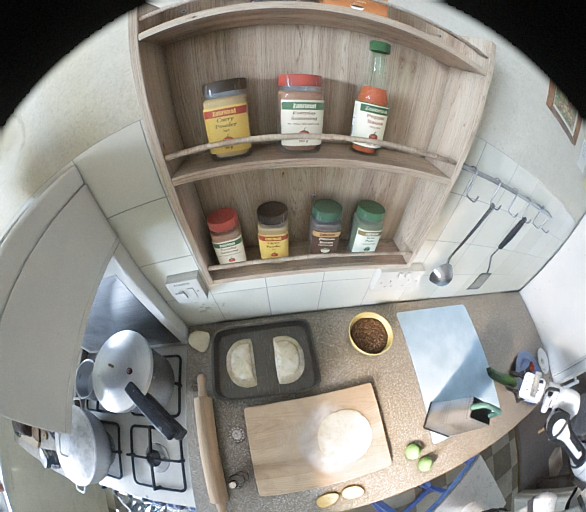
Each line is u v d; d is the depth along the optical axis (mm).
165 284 440
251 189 309
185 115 172
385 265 407
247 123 174
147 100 98
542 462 880
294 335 659
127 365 426
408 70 122
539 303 653
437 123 193
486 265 571
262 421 520
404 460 479
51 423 124
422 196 307
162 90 113
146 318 509
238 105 148
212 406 529
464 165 232
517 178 245
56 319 168
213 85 119
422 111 183
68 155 131
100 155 167
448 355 626
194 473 456
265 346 640
